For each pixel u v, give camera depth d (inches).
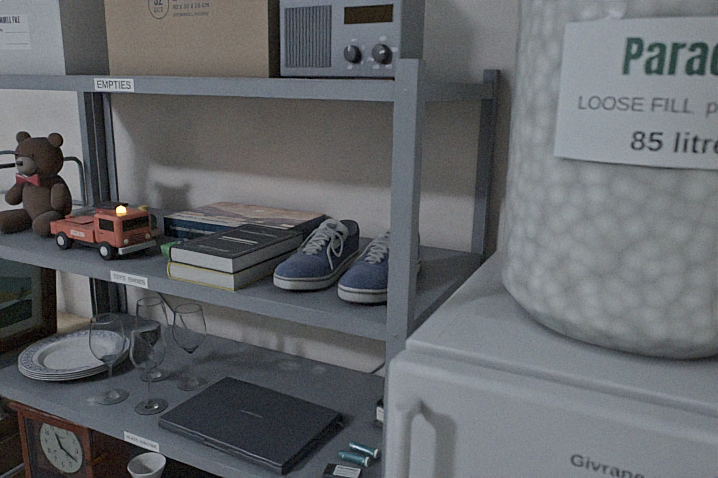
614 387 28.31
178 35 44.20
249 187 64.55
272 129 61.70
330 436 51.11
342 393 58.26
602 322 29.98
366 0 35.98
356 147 57.90
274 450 47.30
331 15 37.57
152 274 46.62
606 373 29.32
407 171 34.83
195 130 66.16
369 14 36.03
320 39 38.34
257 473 46.08
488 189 51.99
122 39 47.07
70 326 77.62
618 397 27.36
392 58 35.75
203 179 67.13
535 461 28.17
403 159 34.78
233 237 48.23
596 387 28.68
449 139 53.66
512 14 49.09
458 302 38.54
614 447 26.36
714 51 25.11
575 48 28.07
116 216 48.84
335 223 47.91
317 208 61.32
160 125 68.23
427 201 55.85
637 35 26.10
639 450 25.91
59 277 81.96
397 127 34.53
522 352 31.45
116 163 72.58
